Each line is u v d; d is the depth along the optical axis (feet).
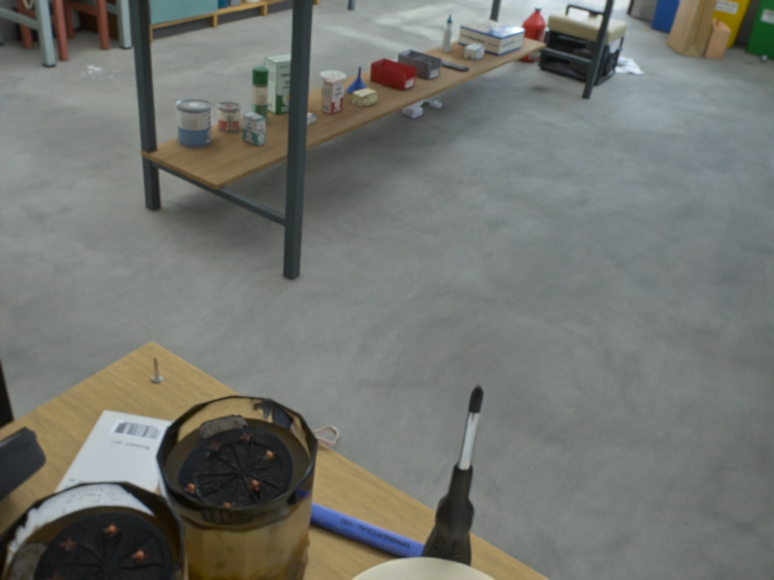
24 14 11.637
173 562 1.132
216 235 7.824
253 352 6.333
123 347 6.212
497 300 7.362
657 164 10.649
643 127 11.845
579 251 8.337
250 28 14.083
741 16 16.207
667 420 6.158
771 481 5.699
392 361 6.425
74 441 1.649
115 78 11.250
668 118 12.328
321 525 1.521
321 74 9.527
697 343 7.109
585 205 9.310
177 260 7.364
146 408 1.755
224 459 1.310
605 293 7.672
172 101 10.723
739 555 5.087
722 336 7.249
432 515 1.584
